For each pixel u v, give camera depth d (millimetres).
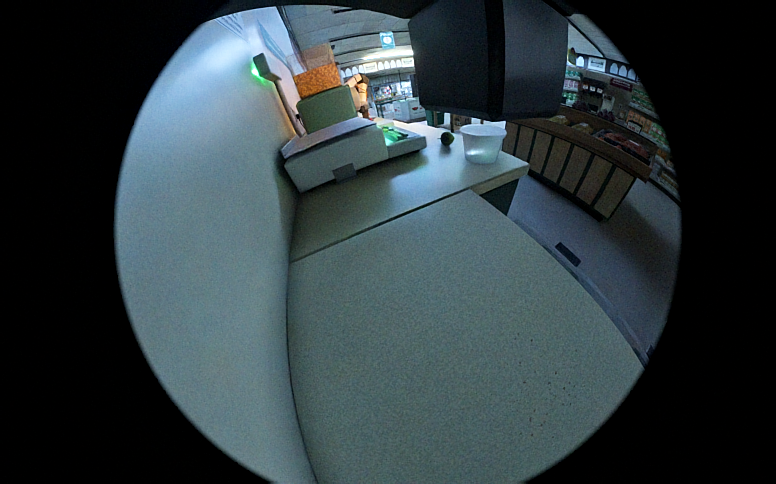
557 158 1296
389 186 363
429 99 73
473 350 131
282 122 455
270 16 572
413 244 238
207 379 50
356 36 3883
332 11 1984
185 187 90
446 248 223
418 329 157
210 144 129
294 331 170
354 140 376
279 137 398
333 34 3366
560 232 1148
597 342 88
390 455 72
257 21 348
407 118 4574
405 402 108
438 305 171
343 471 59
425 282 194
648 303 429
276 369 121
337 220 311
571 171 1198
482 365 119
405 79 13852
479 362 122
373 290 198
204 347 64
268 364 116
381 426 94
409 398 111
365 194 358
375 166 457
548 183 1579
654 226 743
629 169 597
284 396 106
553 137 1237
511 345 124
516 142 1723
